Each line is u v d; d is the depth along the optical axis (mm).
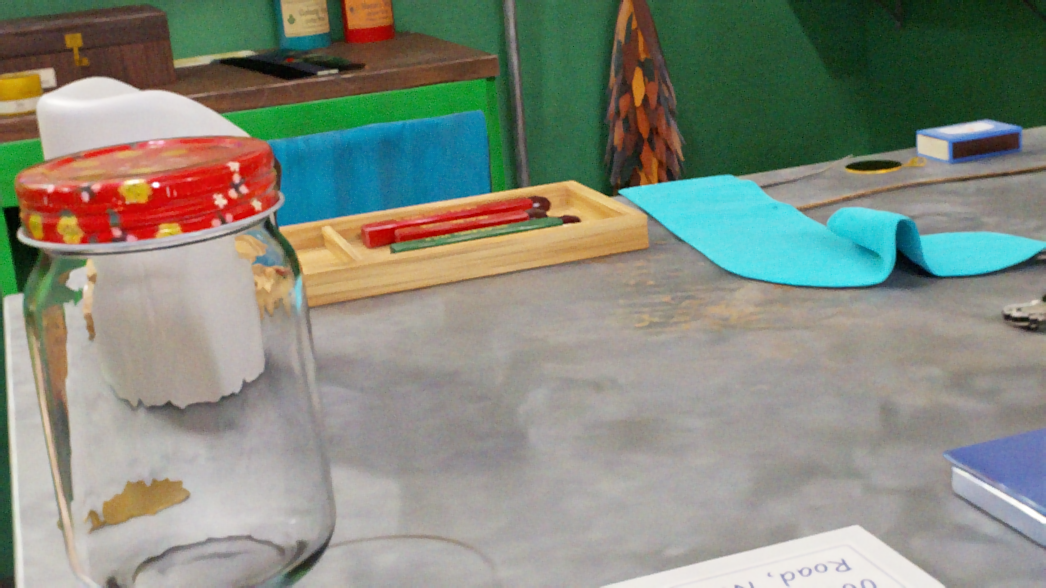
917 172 923
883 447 520
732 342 643
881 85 2415
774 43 2384
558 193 892
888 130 2418
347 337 700
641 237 803
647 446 540
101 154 449
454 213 849
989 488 459
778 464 514
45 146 622
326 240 843
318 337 704
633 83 2203
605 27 2288
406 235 814
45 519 525
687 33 2333
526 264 786
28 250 2093
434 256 769
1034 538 441
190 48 2101
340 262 813
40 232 408
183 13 2087
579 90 2298
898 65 2358
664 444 541
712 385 595
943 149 942
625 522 481
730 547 457
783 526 468
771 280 720
